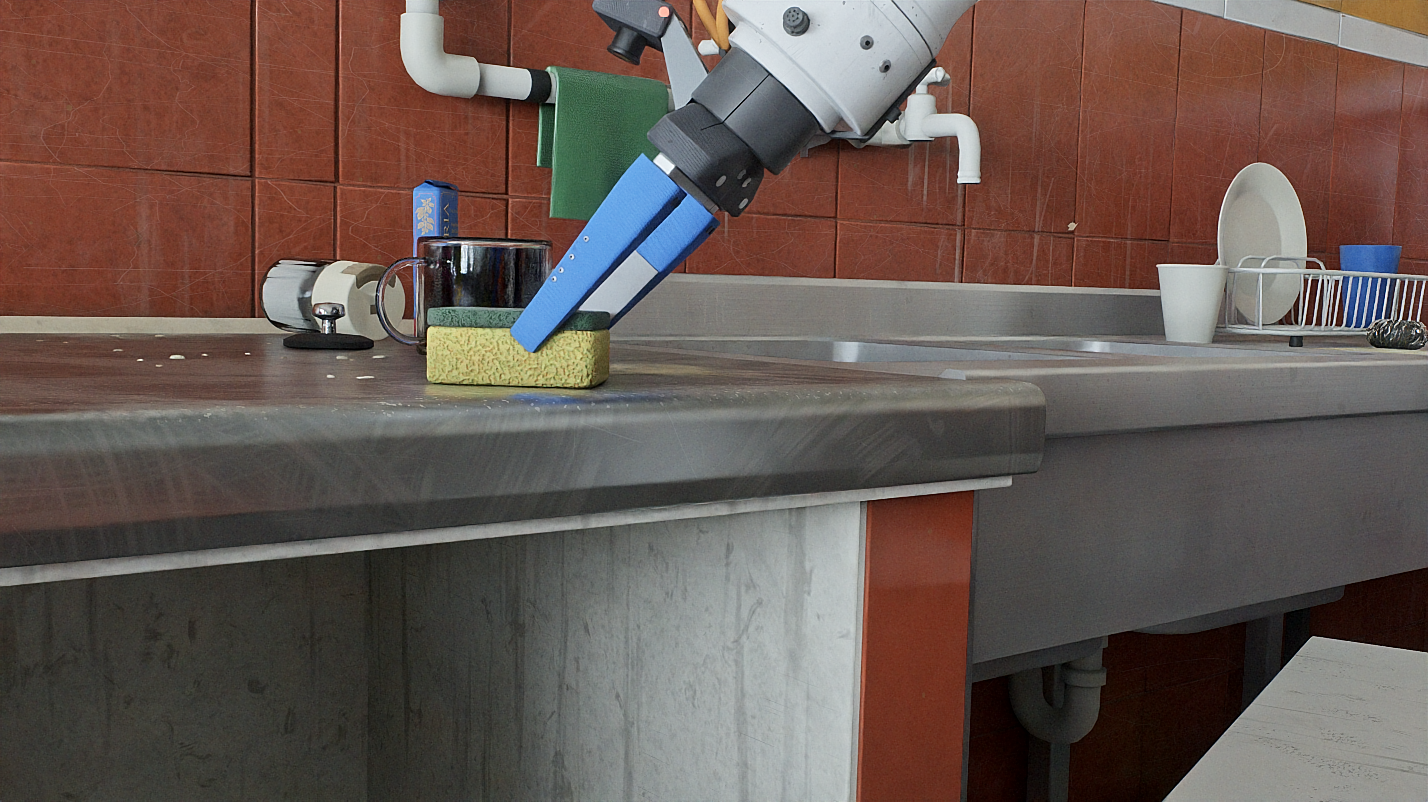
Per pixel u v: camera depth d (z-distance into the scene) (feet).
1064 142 5.730
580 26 4.280
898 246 5.193
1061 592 2.934
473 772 3.501
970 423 2.290
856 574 2.399
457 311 2.065
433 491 1.703
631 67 4.406
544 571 3.202
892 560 2.414
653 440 1.900
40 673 3.443
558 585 3.156
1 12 3.306
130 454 1.482
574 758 3.124
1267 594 3.433
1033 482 2.848
